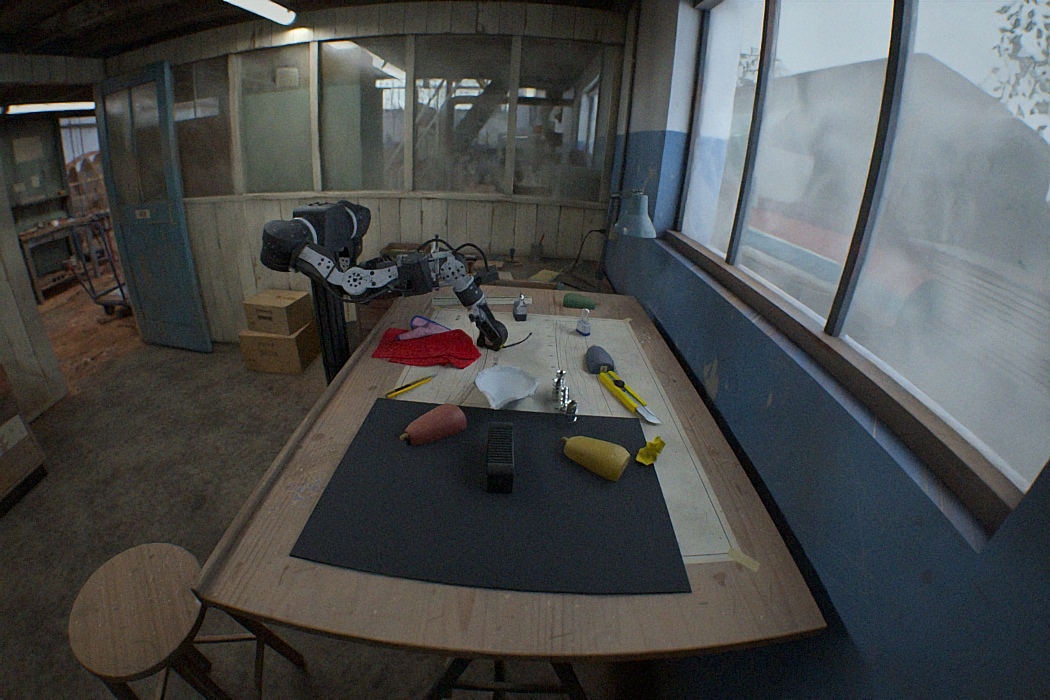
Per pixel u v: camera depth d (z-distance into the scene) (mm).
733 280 977
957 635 254
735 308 871
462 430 720
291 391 2314
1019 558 213
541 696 996
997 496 281
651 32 1470
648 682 1031
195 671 525
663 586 459
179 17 1578
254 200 2316
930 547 323
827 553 495
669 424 780
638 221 1237
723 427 887
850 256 603
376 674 1009
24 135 2810
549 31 1914
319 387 2383
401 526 525
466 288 916
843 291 622
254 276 2544
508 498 589
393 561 473
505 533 530
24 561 942
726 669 685
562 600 446
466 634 399
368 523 522
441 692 794
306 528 498
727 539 528
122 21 1534
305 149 2280
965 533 287
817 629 389
